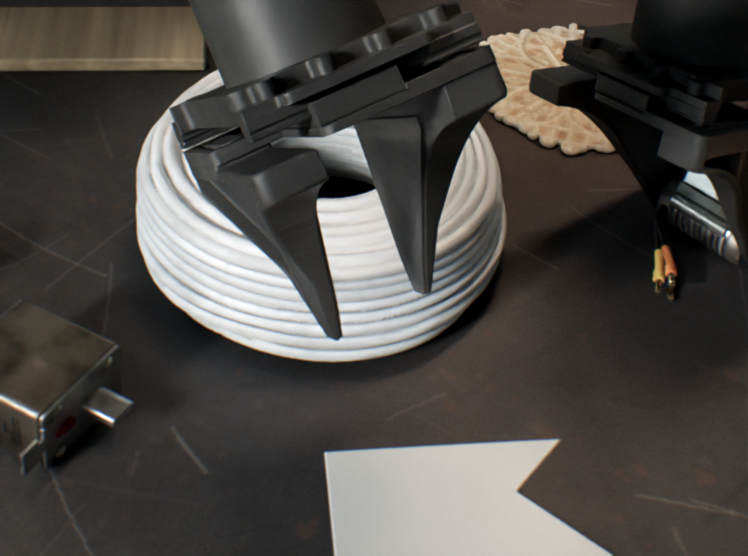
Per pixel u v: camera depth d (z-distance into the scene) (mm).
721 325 597
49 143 676
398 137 442
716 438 541
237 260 535
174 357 556
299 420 531
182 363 553
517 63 768
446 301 563
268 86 380
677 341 586
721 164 555
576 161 695
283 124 380
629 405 552
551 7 835
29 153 667
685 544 496
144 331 567
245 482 504
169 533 483
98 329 567
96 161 666
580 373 565
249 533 485
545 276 616
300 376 551
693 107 530
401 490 505
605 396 555
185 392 540
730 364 577
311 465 513
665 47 559
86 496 495
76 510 489
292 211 400
